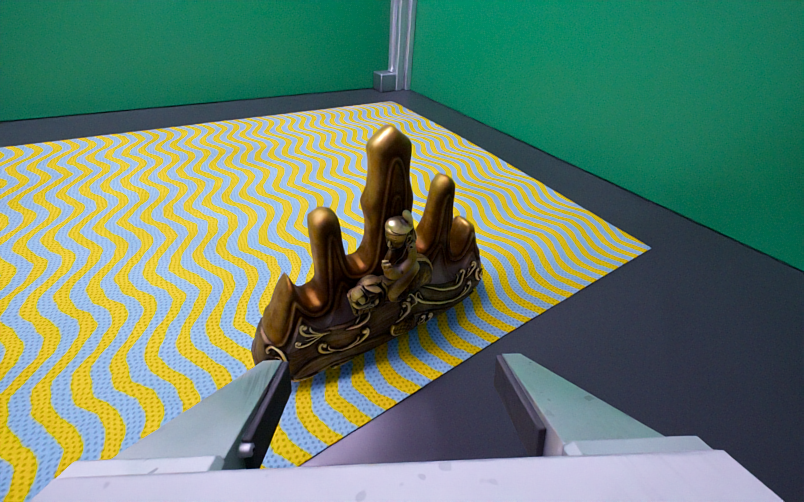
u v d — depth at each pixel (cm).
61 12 31.9
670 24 25.0
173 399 13.4
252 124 37.9
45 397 13.2
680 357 16.8
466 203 27.2
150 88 38.9
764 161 23.1
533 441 7.0
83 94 36.1
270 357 13.0
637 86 28.1
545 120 36.2
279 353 12.9
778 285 21.8
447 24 43.9
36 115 35.1
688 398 15.1
